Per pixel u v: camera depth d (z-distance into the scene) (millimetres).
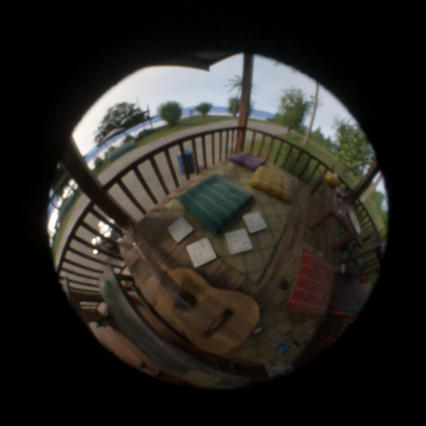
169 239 567
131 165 401
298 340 186
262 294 411
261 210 683
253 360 165
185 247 545
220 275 472
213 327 262
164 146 502
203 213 586
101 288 297
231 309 314
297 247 534
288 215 665
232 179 855
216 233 552
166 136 3751
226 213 586
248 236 583
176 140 538
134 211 1188
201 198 639
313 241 552
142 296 587
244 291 426
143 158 441
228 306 321
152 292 395
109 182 330
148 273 450
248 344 247
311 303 283
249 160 950
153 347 178
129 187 1504
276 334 254
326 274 359
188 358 179
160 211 672
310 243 546
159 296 325
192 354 361
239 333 247
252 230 588
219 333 250
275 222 632
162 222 625
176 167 1738
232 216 605
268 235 584
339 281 594
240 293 351
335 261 439
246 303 326
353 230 264
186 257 516
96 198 281
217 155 1993
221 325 273
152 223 621
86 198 1552
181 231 579
